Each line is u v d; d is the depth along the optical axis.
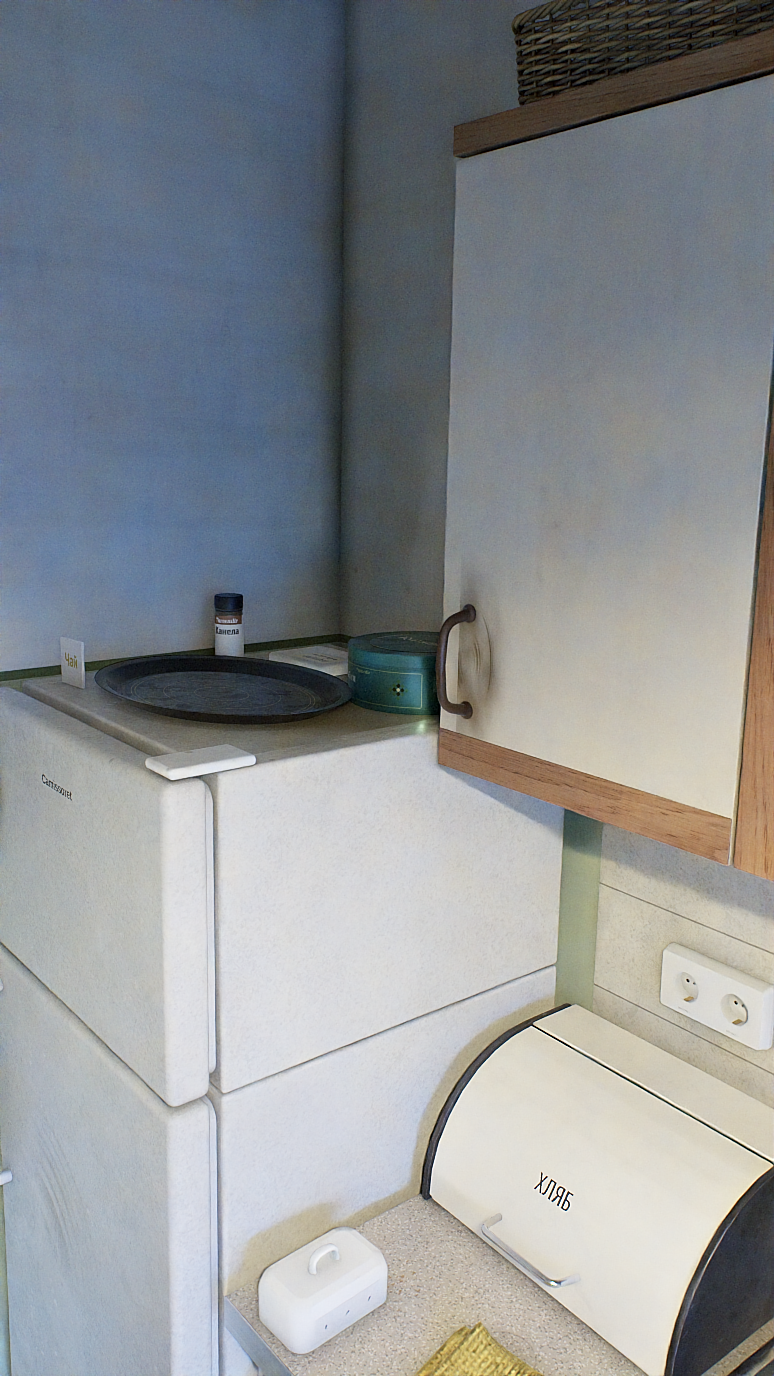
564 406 1.105
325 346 1.856
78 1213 1.455
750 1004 1.354
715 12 0.987
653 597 1.046
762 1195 1.180
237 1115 1.260
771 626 0.953
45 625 1.638
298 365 1.830
